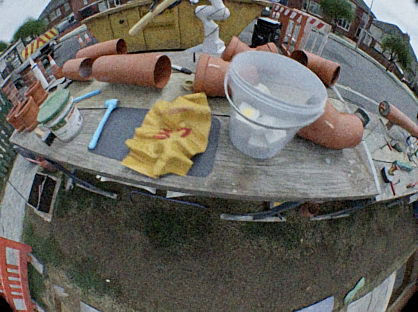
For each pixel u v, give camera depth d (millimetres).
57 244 731
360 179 320
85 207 961
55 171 1085
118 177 339
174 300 659
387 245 625
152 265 792
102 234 868
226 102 465
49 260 606
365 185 308
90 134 395
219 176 336
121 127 405
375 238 731
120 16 1668
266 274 760
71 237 802
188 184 324
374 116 689
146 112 436
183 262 821
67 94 315
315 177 332
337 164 351
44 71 840
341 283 590
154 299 648
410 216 667
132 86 518
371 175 324
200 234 915
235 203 1040
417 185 356
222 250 871
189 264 815
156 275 755
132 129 401
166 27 1926
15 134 404
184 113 361
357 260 669
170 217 986
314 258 779
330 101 511
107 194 1013
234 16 1695
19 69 529
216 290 712
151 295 661
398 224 705
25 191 915
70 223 865
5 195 784
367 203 578
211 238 916
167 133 372
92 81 568
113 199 1019
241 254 850
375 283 417
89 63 535
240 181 330
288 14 1749
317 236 867
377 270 509
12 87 864
